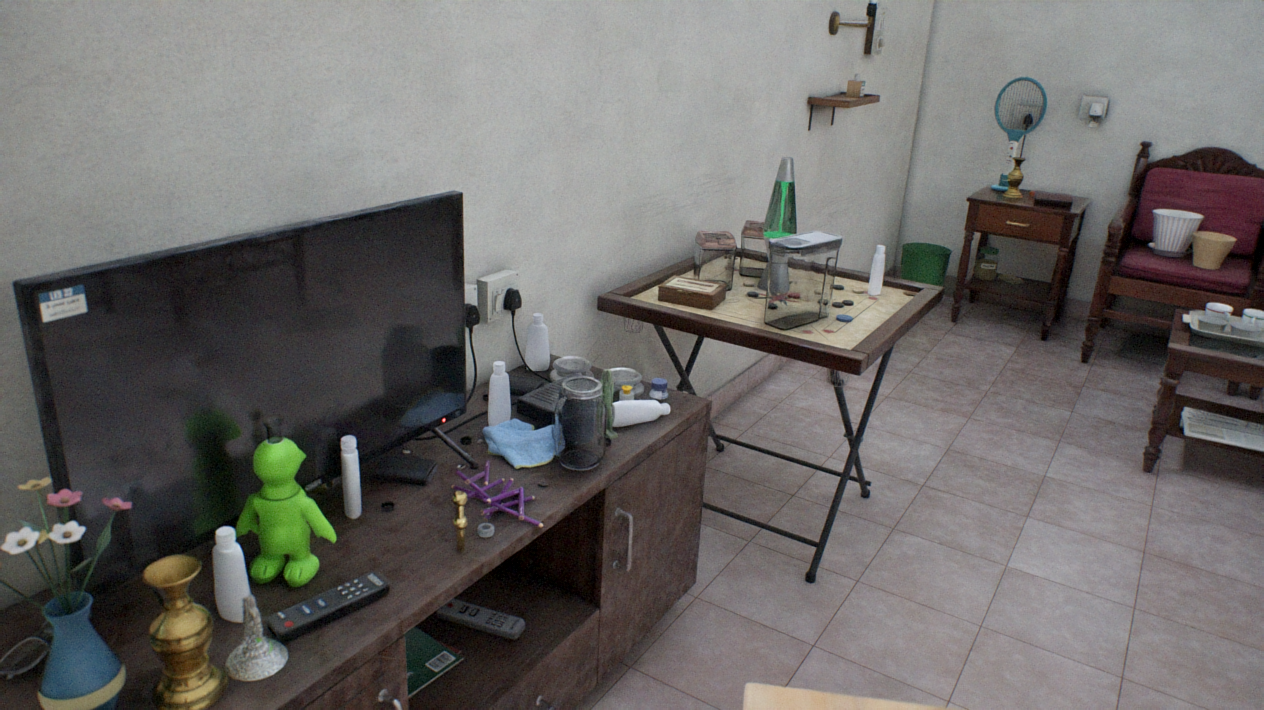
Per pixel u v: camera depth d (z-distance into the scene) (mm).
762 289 2486
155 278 1151
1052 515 2677
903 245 4608
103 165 1237
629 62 2271
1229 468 3015
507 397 1821
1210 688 2006
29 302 1030
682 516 2008
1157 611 2261
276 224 1494
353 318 1449
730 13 2665
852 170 3923
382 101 1626
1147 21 3967
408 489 1587
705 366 3073
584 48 2100
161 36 1265
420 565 1379
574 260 2260
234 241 1237
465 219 1884
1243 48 3812
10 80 1119
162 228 1329
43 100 1156
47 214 1190
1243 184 3822
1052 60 4204
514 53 1898
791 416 3246
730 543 2462
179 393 1216
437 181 1789
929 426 3218
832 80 3484
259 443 1347
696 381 3038
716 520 2568
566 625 1706
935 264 4462
